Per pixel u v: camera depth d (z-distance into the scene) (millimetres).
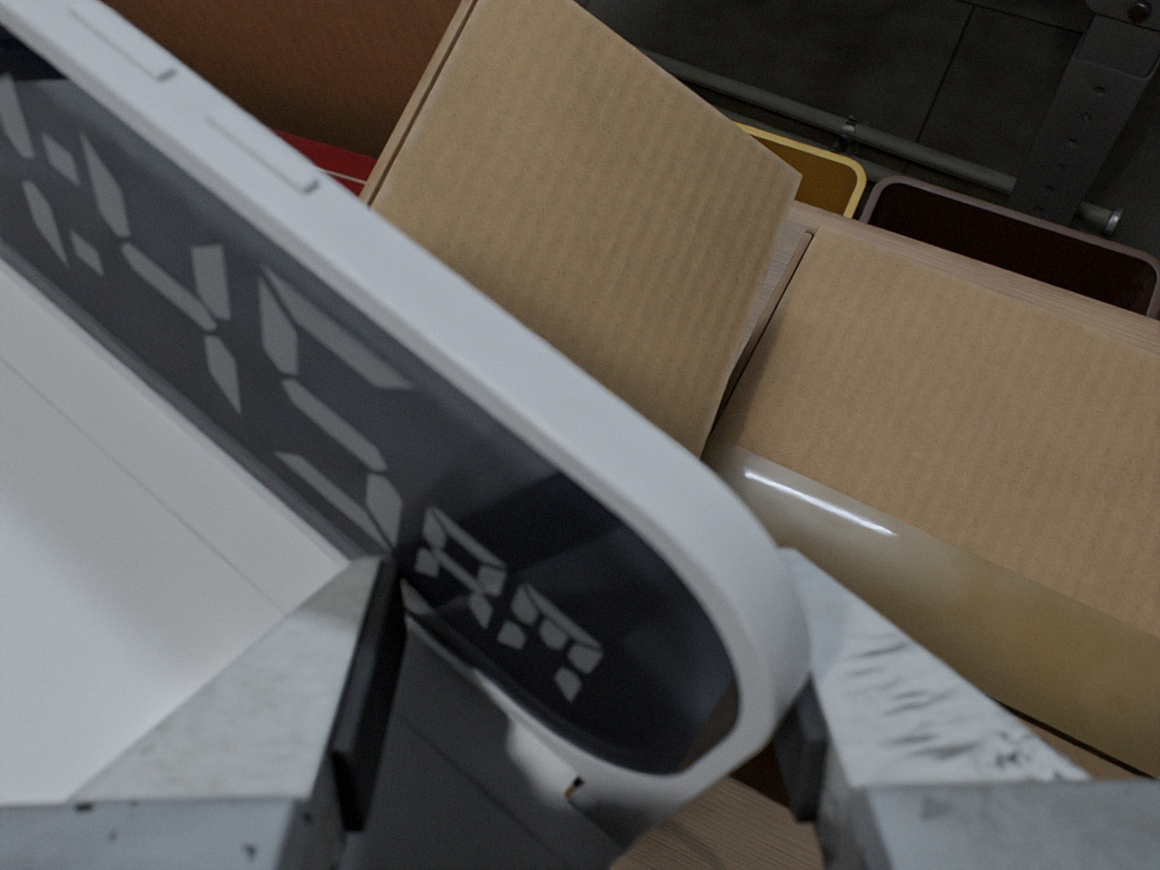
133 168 92
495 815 113
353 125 478
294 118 494
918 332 409
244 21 431
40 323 132
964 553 373
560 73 334
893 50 1560
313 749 82
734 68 1577
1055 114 1055
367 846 112
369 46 413
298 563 122
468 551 98
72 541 123
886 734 83
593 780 110
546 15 334
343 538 114
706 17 1618
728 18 1613
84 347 131
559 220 328
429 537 102
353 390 92
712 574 71
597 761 106
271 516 124
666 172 351
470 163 315
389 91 439
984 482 384
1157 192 1429
